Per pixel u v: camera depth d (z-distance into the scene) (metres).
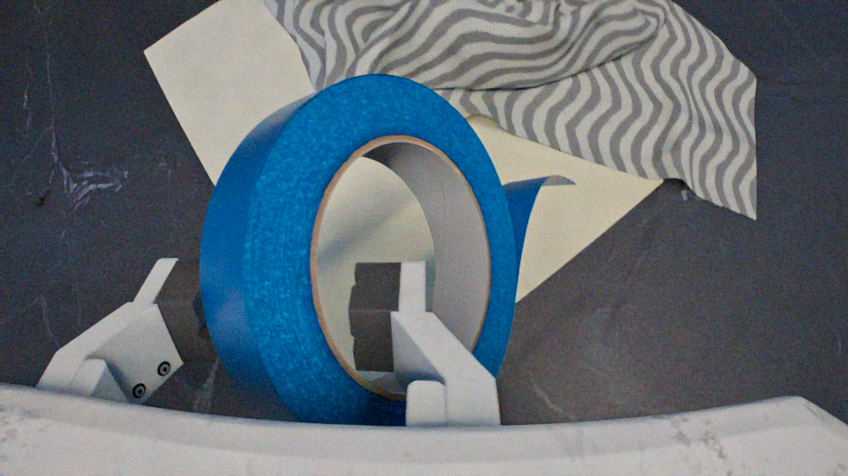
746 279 0.253
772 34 0.311
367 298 0.095
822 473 0.051
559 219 0.265
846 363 0.234
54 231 0.271
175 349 0.100
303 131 0.096
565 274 0.256
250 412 0.238
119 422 0.059
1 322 0.253
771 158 0.276
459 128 0.135
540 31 0.236
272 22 0.313
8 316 0.254
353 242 0.264
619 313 0.249
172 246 0.266
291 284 0.092
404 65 0.255
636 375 0.239
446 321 0.146
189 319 0.095
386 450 0.059
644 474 0.055
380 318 0.094
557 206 0.267
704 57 0.294
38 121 0.299
